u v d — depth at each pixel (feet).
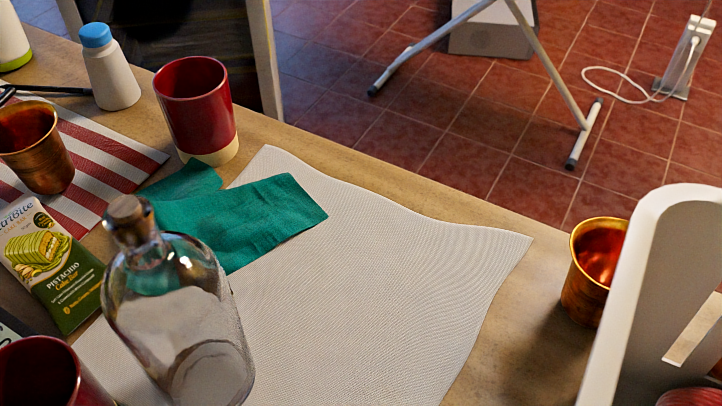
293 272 1.936
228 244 2.000
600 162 6.538
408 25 8.480
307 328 1.794
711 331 1.398
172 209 1.998
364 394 1.650
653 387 1.618
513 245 2.014
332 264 1.959
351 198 2.161
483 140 6.778
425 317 1.822
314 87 7.454
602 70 7.752
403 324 1.805
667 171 6.446
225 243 2.001
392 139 6.782
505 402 1.636
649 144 6.750
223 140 2.202
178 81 2.203
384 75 7.476
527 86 7.492
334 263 1.962
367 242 2.023
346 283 1.907
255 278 1.919
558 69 7.765
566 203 6.111
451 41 7.811
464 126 6.945
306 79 7.570
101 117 2.482
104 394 1.446
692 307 1.383
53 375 1.485
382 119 7.028
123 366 1.701
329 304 1.853
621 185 6.294
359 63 7.819
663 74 7.707
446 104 7.229
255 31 4.718
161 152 2.317
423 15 8.675
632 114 7.123
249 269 1.943
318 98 7.300
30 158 1.946
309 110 7.139
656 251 1.288
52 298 1.771
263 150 2.337
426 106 7.200
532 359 1.726
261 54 4.890
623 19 8.661
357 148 6.675
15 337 1.698
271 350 1.742
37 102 2.034
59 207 2.118
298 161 2.294
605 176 6.387
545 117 7.070
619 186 6.284
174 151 2.336
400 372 1.696
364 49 8.049
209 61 2.166
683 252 1.297
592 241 1.738
